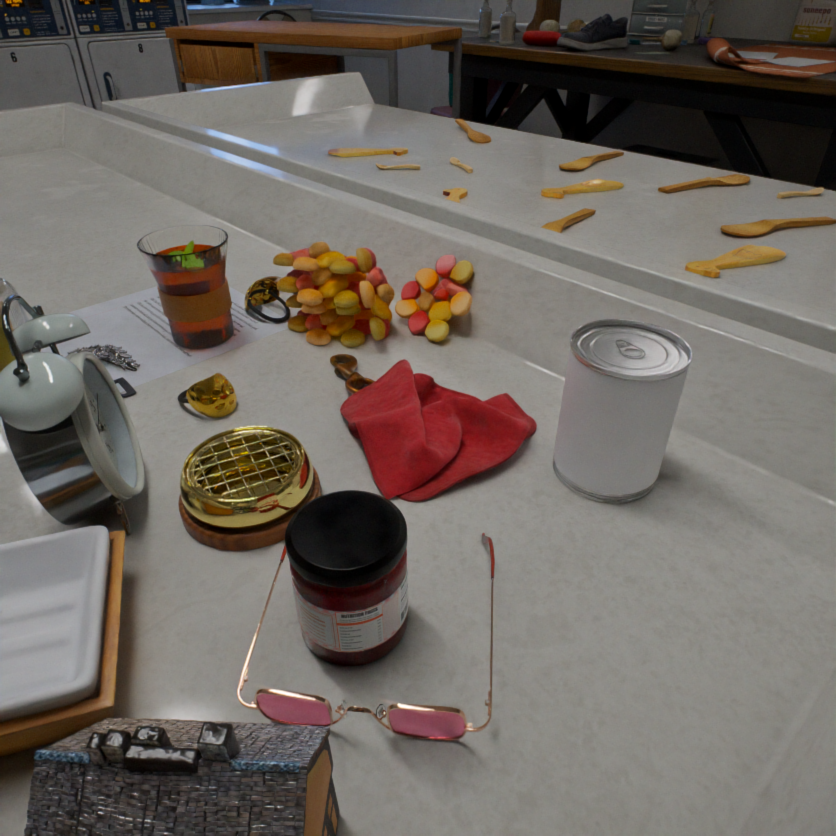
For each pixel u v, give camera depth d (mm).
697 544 436
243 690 349
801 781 288
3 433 543
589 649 369
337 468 504
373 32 2213
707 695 345
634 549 432
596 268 666
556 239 698
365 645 348
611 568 419
